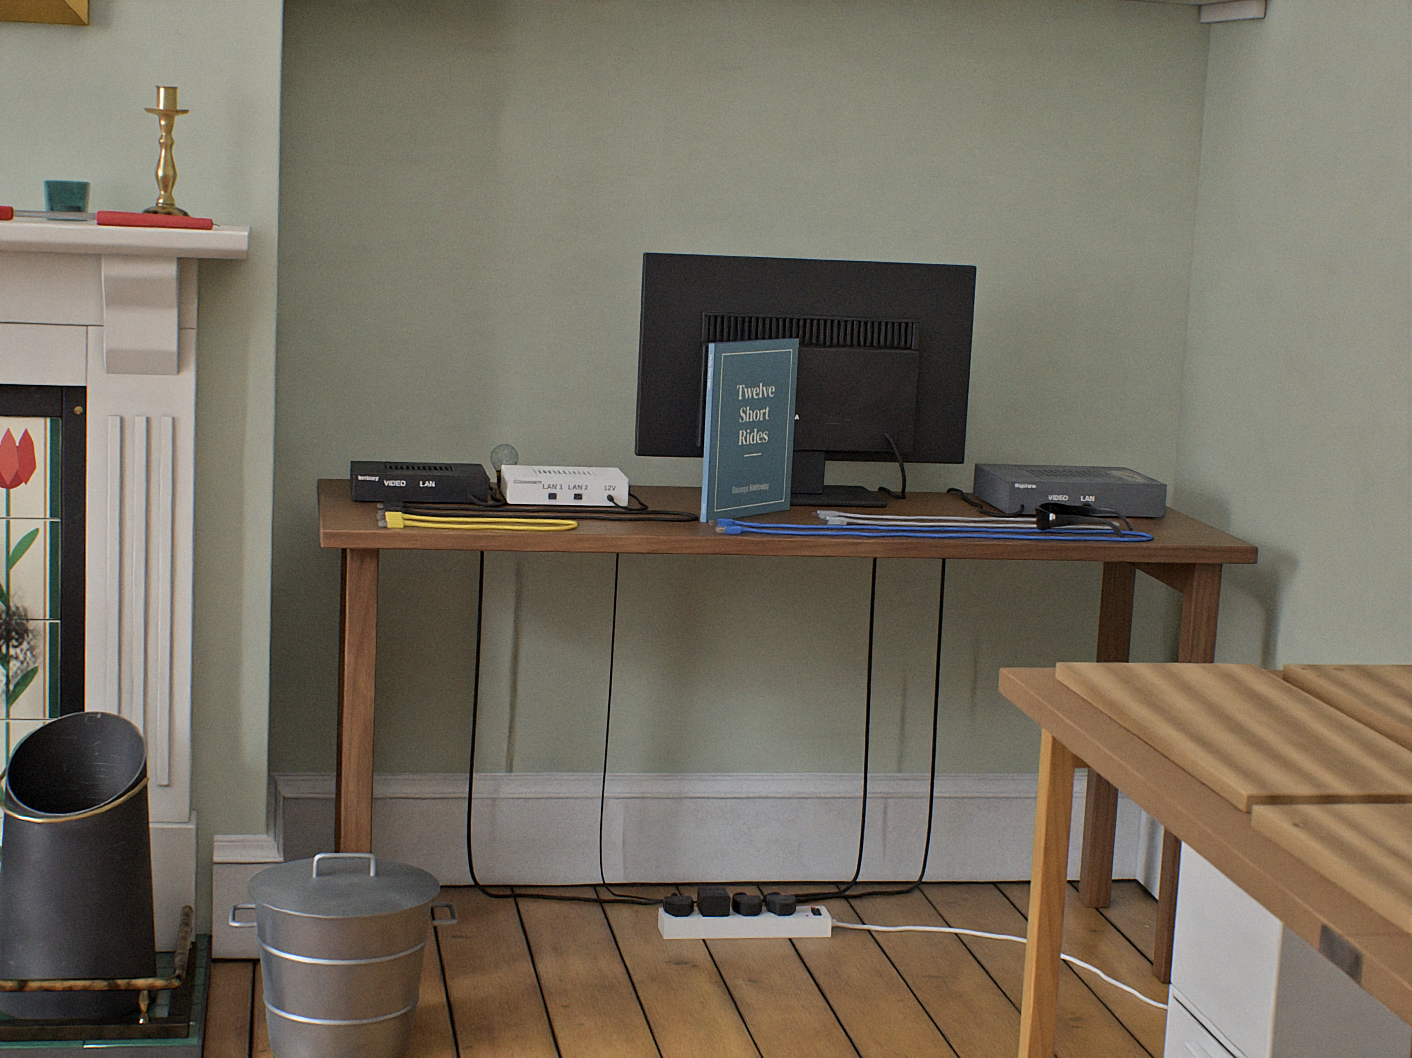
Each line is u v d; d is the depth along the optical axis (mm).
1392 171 3448
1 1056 3243
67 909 3313
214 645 3661
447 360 4010
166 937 3632
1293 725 2367
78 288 3467
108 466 3511
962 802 4276
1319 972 2911
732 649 4178
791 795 4214
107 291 3424
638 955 3845
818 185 4068
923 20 4052
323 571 4033
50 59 3479
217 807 3704
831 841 4245
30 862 3312
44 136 3496
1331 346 3637
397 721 4097
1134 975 3864
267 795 3725
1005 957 3920
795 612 4187
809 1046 3494
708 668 4177
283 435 3984
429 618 4077
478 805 4124
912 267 3915
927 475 4187
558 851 4162
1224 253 4059
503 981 3698
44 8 3435
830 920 3971
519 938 3897
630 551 3523
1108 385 4216
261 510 3640
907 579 4212
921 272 3919
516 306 4015
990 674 4268
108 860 3328
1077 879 4339
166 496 3532
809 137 4052
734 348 3659
